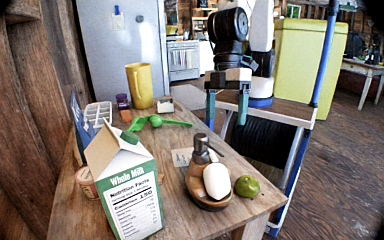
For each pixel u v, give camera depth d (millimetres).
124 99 1010
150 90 974
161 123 800
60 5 1211
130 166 288
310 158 1846
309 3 5656
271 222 1087
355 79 3471
